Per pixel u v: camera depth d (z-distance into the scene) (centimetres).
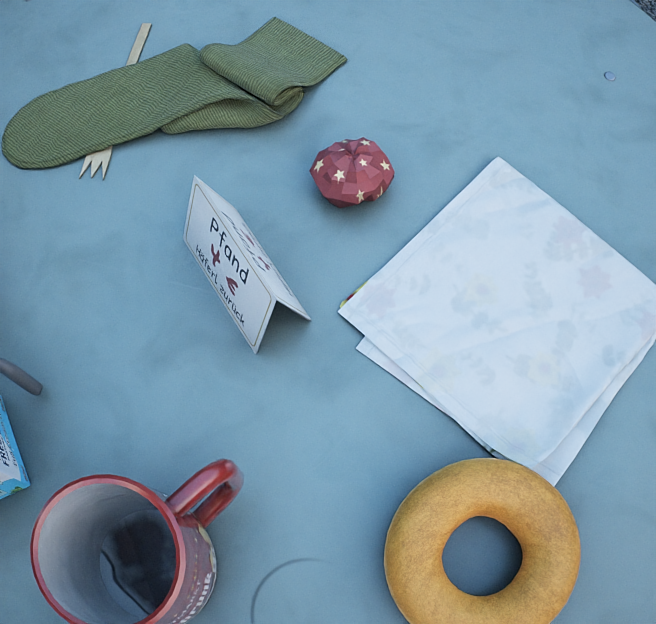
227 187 46.2
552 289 43.3
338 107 48.7
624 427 40.5
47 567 29.1
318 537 38.1
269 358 41.9
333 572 37.4
